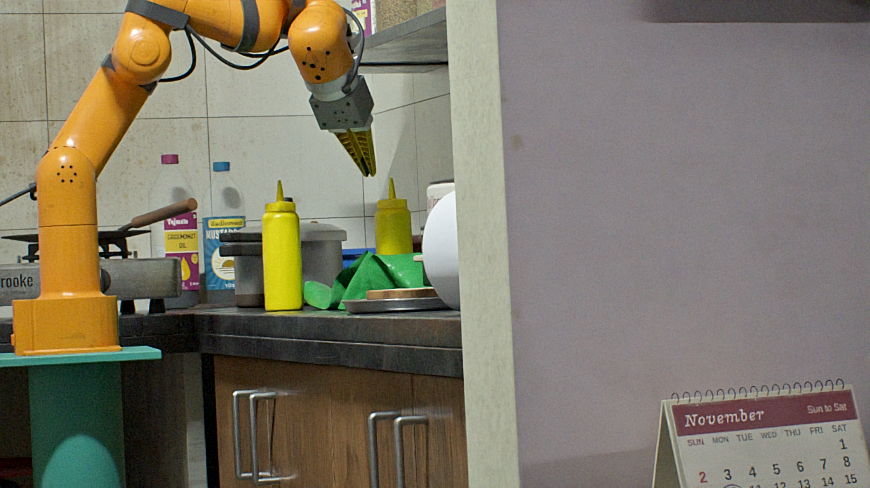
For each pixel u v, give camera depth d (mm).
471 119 1922
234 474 3081
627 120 1896
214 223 3737
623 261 1890
